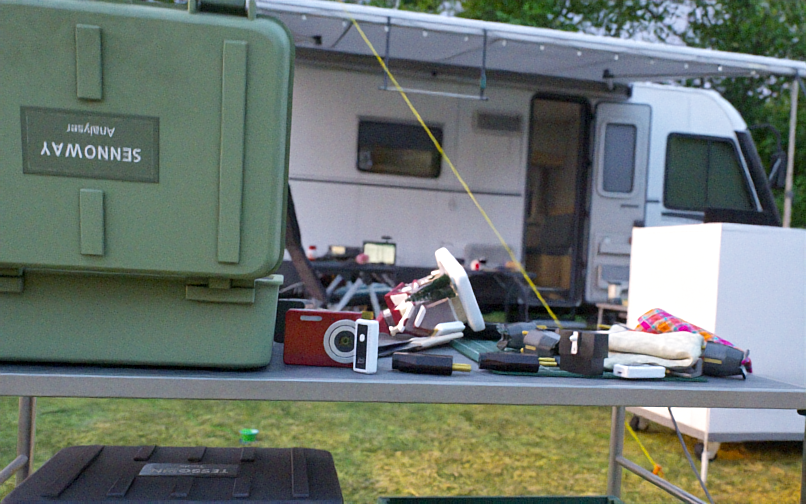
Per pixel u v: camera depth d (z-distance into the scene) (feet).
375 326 2.328
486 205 22.758
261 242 2.015
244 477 2.781
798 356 9.319
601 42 14.622
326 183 21.739
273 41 1.874
